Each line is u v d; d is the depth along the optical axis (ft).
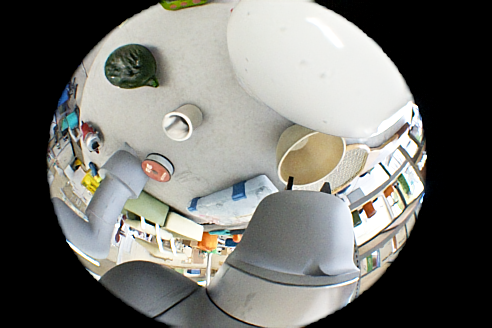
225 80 0.370
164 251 0.838
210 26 0.171
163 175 0.677
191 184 0.871
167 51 0.235
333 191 0.950
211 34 0.206
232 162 0.693
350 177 0.787
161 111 0.447
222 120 0.502
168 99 0.408
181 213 1.442
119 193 0.473
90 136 0.351
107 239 0.236
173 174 0.787
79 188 3.006
